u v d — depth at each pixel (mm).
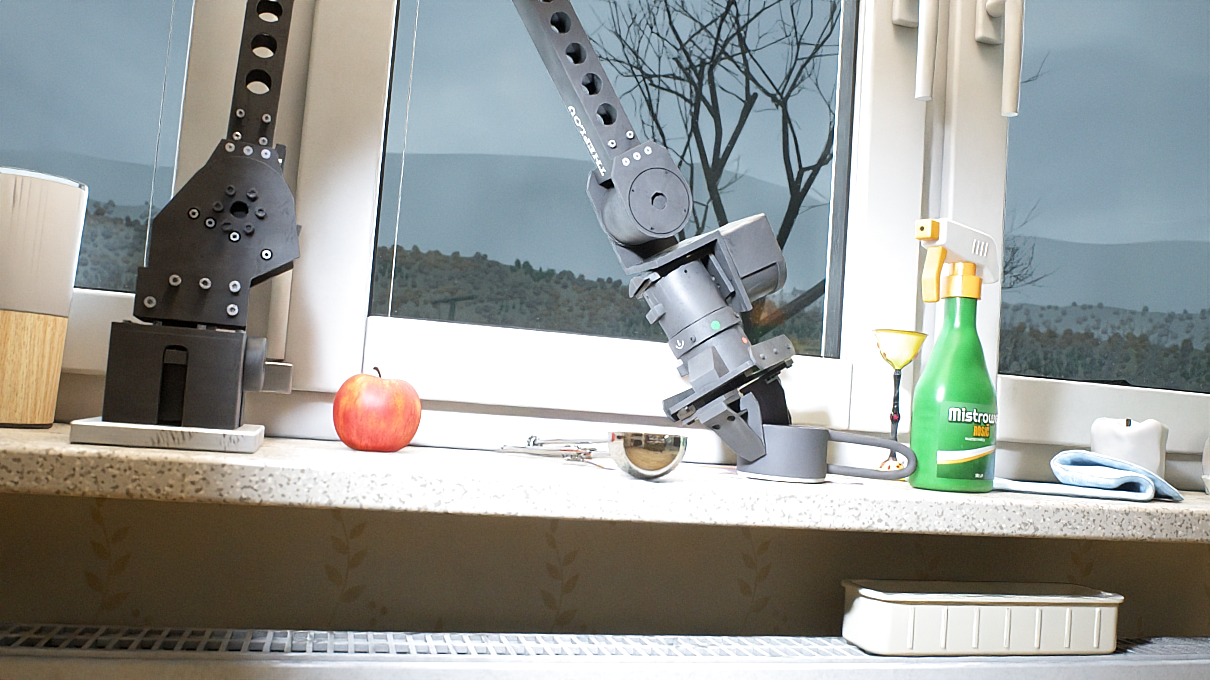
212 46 815
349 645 665
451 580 754
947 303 813
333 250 835
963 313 803
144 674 603
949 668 753
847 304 986
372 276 872
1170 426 1061
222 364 643
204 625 706
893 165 981
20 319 689
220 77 816
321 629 728
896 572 855
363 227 843
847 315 984
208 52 814
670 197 780
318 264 832
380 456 709
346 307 836
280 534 723
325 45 840
